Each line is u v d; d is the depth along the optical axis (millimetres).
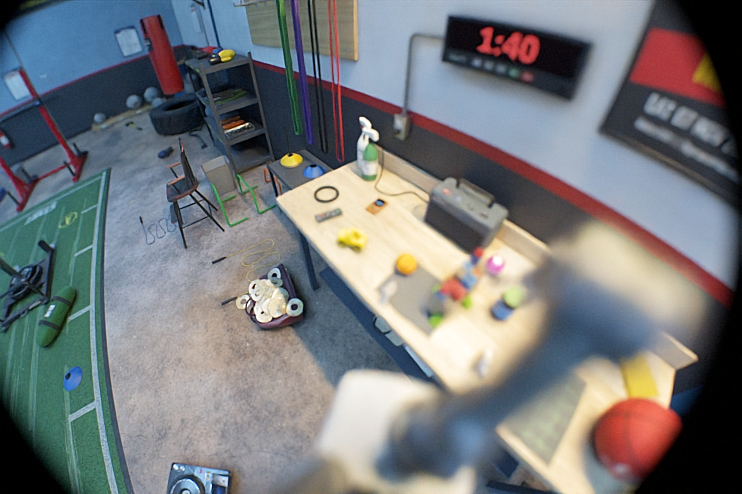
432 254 1018
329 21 1159
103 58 4500
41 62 3620
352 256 1024
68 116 4561
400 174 1405
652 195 529
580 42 500
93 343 1506
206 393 1360
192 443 1144
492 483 947
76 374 1298
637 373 105
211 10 2843
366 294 899
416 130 1192
